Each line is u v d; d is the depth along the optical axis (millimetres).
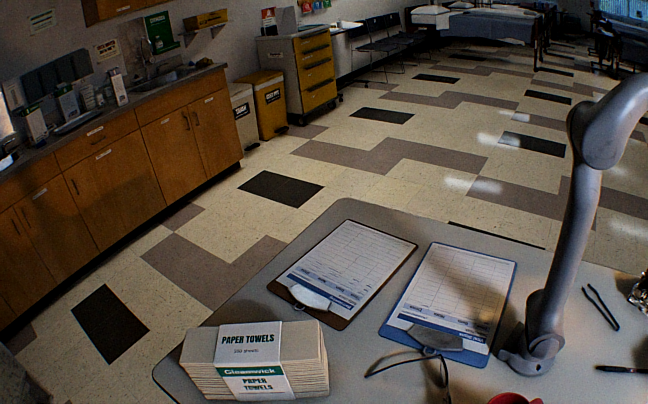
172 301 1854
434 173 2659
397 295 800
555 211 2112
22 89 1806
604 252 1733
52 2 1769
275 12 3163
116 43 2326
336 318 763
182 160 2510
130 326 1707
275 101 3391
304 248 972
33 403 1105
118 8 1974
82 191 1916
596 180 393
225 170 2964
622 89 313
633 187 2193
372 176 2716
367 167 2837
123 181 2153
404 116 3636
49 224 1757
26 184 1585
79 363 1481
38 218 1687
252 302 828
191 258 2150
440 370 618
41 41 1813
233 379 564
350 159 2976
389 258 897
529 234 1976
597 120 332
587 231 421
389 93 4301
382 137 3264
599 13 5675
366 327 737
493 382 580
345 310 777
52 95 1961
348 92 4483
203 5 2857
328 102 3819
